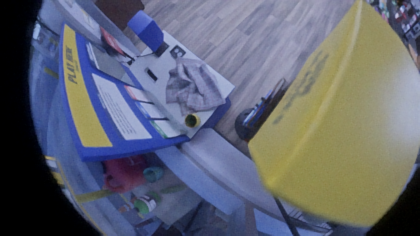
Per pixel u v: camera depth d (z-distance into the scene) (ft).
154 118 1.589
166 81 2.337
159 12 7.018
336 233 0.429
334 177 0.169
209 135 3.513
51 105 5.534
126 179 1.300
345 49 0.258
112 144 0.642
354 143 0.184
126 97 1.400
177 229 2.393
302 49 5.891
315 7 6.701
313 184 0.170
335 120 0.201
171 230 2.185
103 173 1.147
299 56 5.790
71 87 0.573
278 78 5.531
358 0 0.309
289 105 0.449
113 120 0.853
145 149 0.928
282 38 6.094
